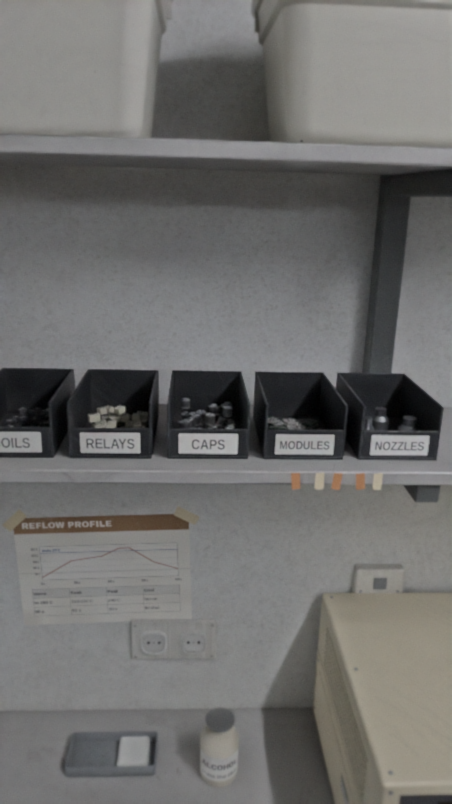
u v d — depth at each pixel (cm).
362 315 108.6
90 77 66.6
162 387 110.9
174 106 97.6
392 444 84.1
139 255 104.1
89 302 106.0
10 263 103.6
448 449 89.2
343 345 110.0
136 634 115.3
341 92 67.9
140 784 106.1
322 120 68.9
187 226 103.0
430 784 76.9
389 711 87.4
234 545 112.0
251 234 103.8
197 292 106.2
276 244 104.5
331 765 103.8
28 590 112.6
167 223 102.7
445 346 110.9
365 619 106.5
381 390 99.0
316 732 117.4
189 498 108.9
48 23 64.5
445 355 111.4
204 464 82.0
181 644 115.4
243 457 83.8
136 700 121.0
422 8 65.2
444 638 102.4
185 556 112.1
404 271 106.7
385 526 112.1
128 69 66.6
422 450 84.6
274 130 80.0
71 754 110.8
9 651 116.5
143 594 113.9
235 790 105.5
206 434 82.6
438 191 76.9
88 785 105.7
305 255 105.2
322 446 83.8
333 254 105.3
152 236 103.2
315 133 69.6
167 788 105.5
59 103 67.4
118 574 112.6
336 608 109.1
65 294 105.4
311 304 107.7
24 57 65.6
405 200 97.4
